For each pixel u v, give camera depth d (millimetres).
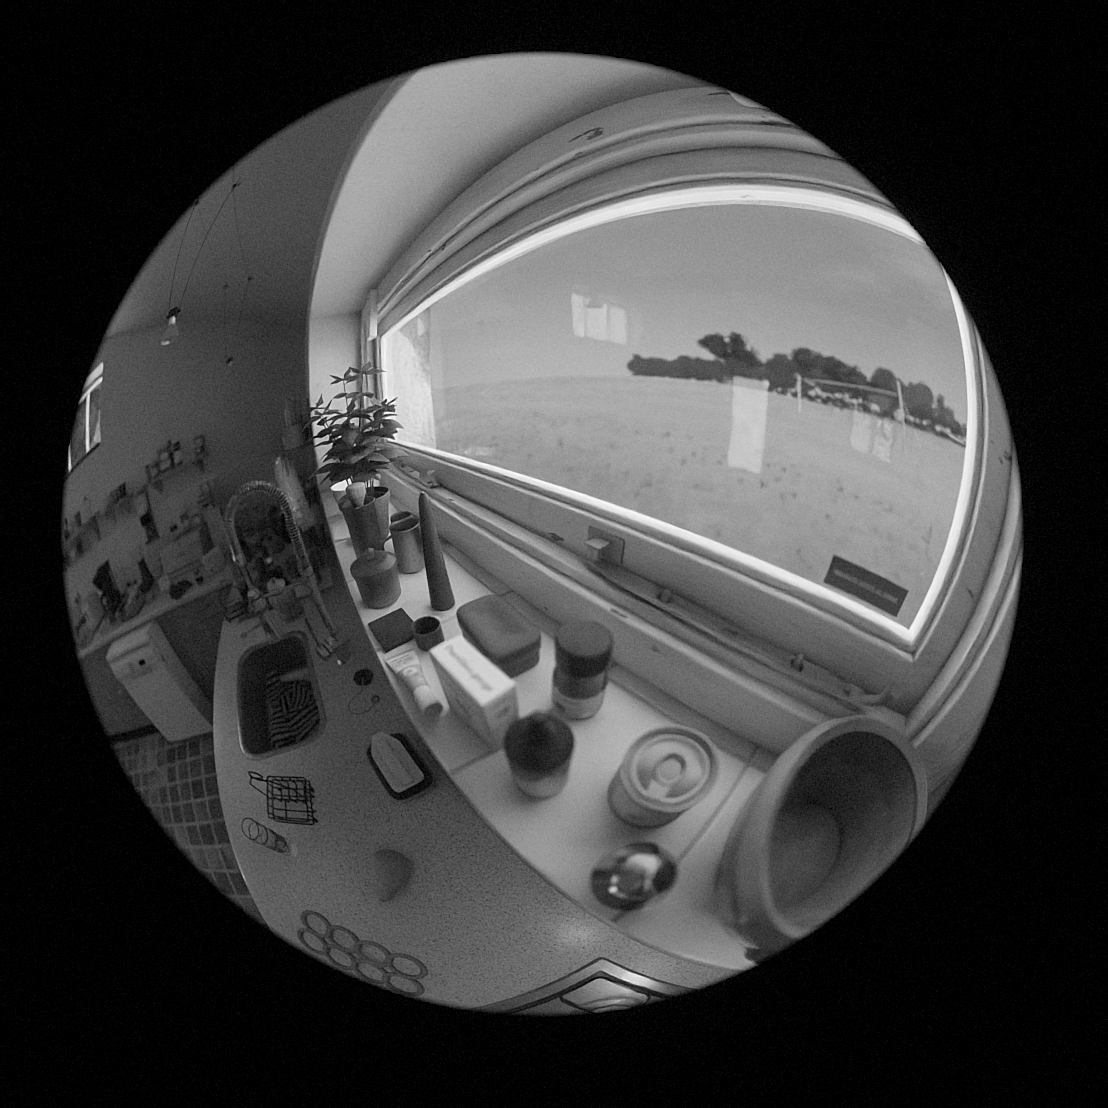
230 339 922
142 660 431
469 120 73
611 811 143
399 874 224
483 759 184
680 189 110
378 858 235
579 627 207
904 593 100
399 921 146
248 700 521
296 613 832
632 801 120
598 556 283
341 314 611
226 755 311
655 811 110
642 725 206
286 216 280
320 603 625
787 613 170
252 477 1387
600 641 194
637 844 101
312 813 289
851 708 110
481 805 149
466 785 162
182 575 938
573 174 138
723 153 57
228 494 1281
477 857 310
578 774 173
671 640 220
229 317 813
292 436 714
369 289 500
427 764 481
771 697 155
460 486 484
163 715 490
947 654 51
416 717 212
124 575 582
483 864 297
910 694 77
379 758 437
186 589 839
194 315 558
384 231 268
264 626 513
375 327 532
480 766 178
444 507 472
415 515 586
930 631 71
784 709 145
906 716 75
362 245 289
